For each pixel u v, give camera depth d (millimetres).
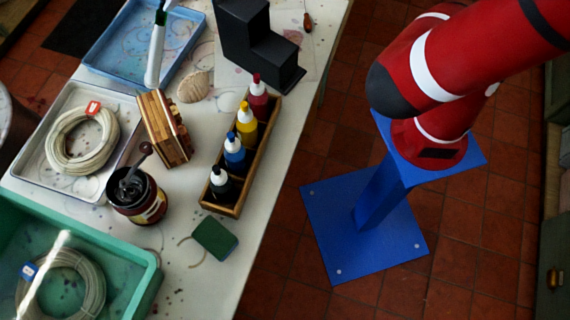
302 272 1637
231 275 836
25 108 1240
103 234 716
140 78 1048
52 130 926
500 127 1979
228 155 859
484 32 397
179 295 814
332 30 1147
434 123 824
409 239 1696
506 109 2030
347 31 2226
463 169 930
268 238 1695
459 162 938
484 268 1662
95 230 718
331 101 2012
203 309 804
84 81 1044
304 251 1676
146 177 783
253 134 905
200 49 1102
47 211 731
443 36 457
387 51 612
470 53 424
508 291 1621
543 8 336
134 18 1143
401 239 1695
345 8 1190
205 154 959
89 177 919
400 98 567
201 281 828
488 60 413
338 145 1903
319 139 1914
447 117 791
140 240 862
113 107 1006
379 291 1611
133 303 665
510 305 1596
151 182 819
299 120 1009
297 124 1003
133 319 709
